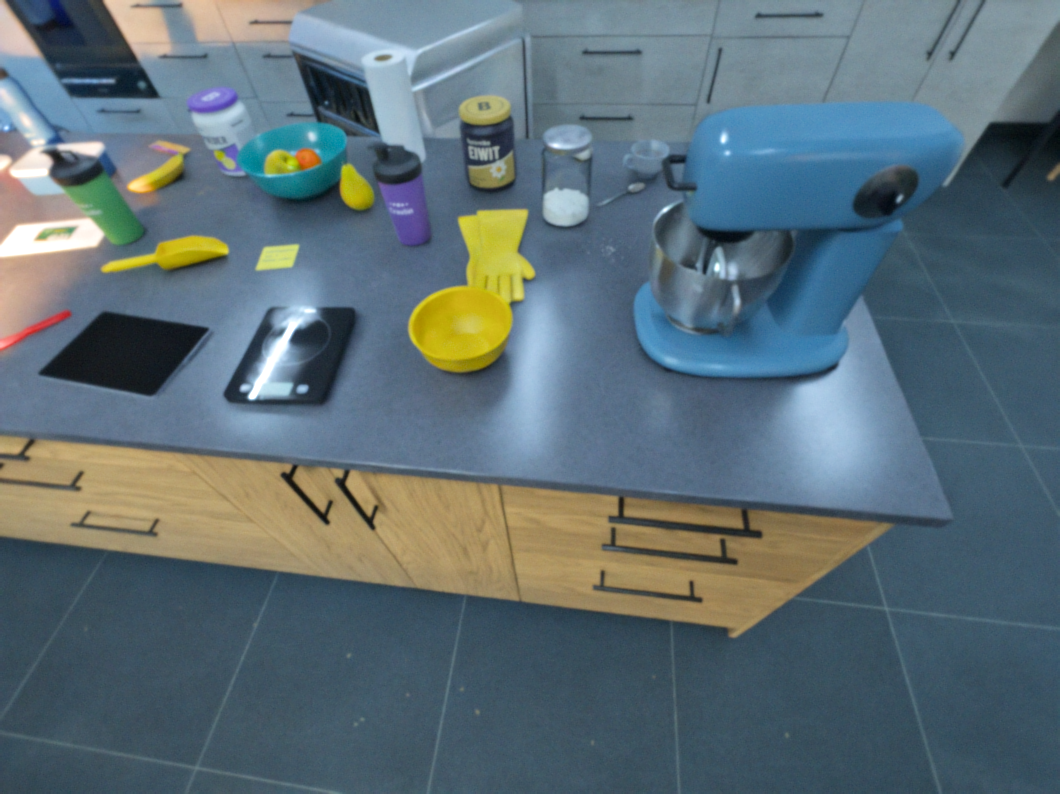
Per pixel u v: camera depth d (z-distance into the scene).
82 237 1.136
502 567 1.166
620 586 1.163
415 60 1.611
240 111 1.192
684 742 1.259
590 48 2.379
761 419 0.752
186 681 1.398
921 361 1.958
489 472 0.720
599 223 1.075
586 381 0.813
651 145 1.168
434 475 0.741
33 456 0.992
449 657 1.403
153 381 0.848
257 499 1.019
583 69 2.454
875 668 1.336
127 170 1.322
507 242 1.022
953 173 2.614
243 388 0.810
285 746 1.295
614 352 0.848
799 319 0.781
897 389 0.773
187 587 1.559
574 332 0.881
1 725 1.355
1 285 1.045
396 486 0.876
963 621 1.394
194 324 0.943
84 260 1.085
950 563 1.491
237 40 2.556
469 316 0.887
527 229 1.074
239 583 1.558
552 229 1.070
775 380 0.795
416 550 1.149
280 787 1.243
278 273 1.024
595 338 0.870
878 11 2.131
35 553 1.652
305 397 0.794
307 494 0.961
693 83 2.440
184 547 1.402
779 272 0.680
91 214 1.042
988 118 2.394
